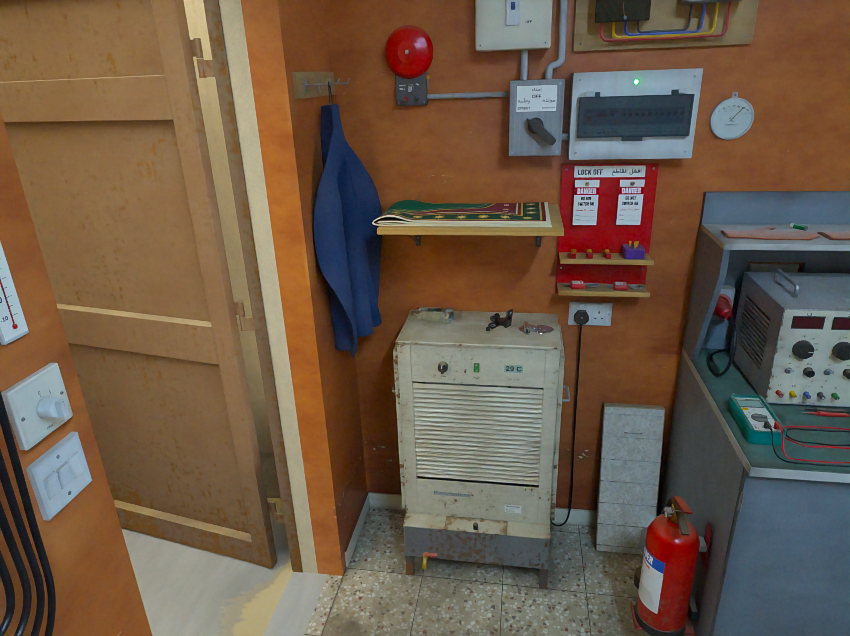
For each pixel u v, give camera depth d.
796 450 1.482
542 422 1.947
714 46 1.712
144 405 2.206
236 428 2.034
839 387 1.626
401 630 1.996
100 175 1.868
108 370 2.201
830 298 1.625
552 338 1.893
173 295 1.953
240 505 2.234
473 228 1.684
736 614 1.633
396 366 1.962
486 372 1.910
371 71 1.893
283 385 1.938
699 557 1.807
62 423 0.814
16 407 0.738
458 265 2.093
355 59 1.887
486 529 2.085
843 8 1.628
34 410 0.765
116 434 2.327
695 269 1.937
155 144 1.753
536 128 1.744
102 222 1.939
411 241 2.087
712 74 1.740
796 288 1.628
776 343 1.612
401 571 2.234
